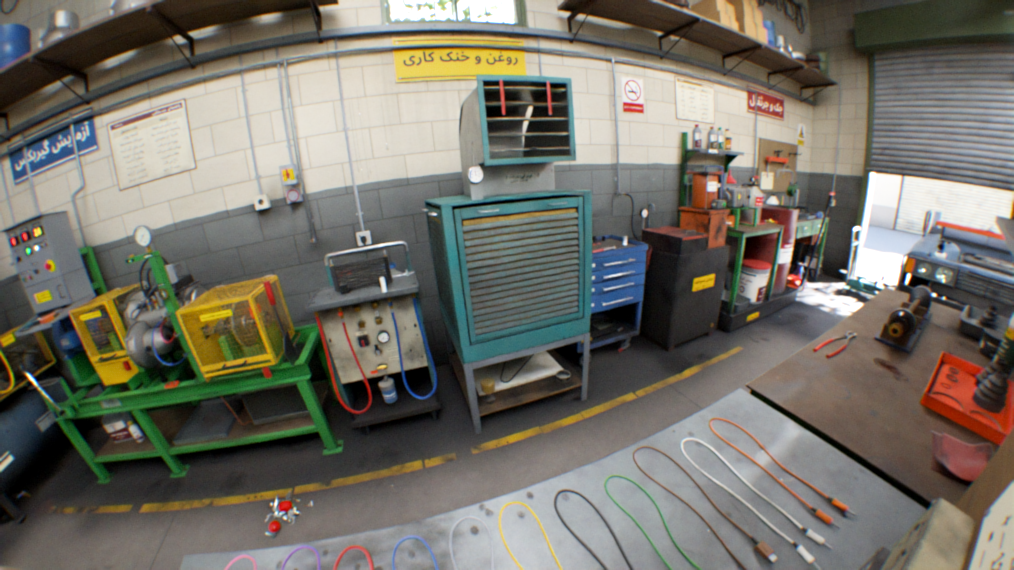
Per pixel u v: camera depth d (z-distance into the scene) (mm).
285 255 1857
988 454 228
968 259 1118
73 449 1365
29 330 876
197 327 1294
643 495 446
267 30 1376
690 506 406
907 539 138
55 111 961
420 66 1736
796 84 2799
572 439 1637
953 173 1633
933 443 329
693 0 2085
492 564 369
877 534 255
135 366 1281
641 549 363
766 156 2918
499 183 1507
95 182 1251
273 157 1649
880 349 638
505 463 1529
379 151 1847
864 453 385
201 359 1244
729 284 2770
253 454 1591
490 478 1447
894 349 619
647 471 489
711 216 2042
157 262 1071
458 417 1894
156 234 1514
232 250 1729
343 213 1900
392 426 1844
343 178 1831
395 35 1629
